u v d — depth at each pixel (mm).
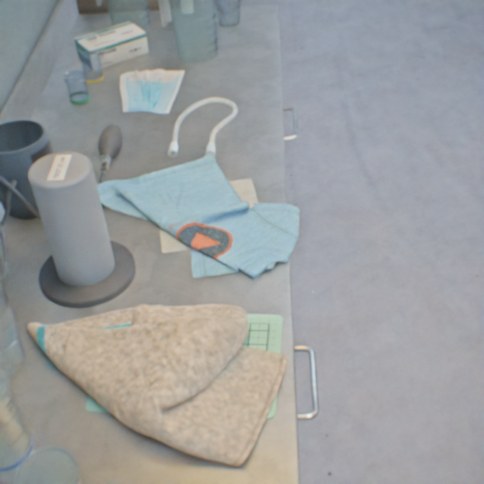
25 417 942
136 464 879
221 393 929
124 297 1099
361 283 2353
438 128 3014
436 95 3216
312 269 2417
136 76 1610
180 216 1228
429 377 2051
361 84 3331
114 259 1142
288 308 1061
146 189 1300
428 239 2495
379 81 3342
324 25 3826
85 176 1000
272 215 1223
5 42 1428
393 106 3168
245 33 1767
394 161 2855
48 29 1661
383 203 2660
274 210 1232
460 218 2569
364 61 3497
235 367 968
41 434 921
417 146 2924
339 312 2262
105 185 1300
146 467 875
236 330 948
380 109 3156
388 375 2065
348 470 1846
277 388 940
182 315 1022
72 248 1052
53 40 1690
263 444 890
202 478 860
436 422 1938
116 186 1295
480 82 3279
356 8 3964
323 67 3477
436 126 3027
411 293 2305
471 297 2276
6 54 1431
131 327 981
